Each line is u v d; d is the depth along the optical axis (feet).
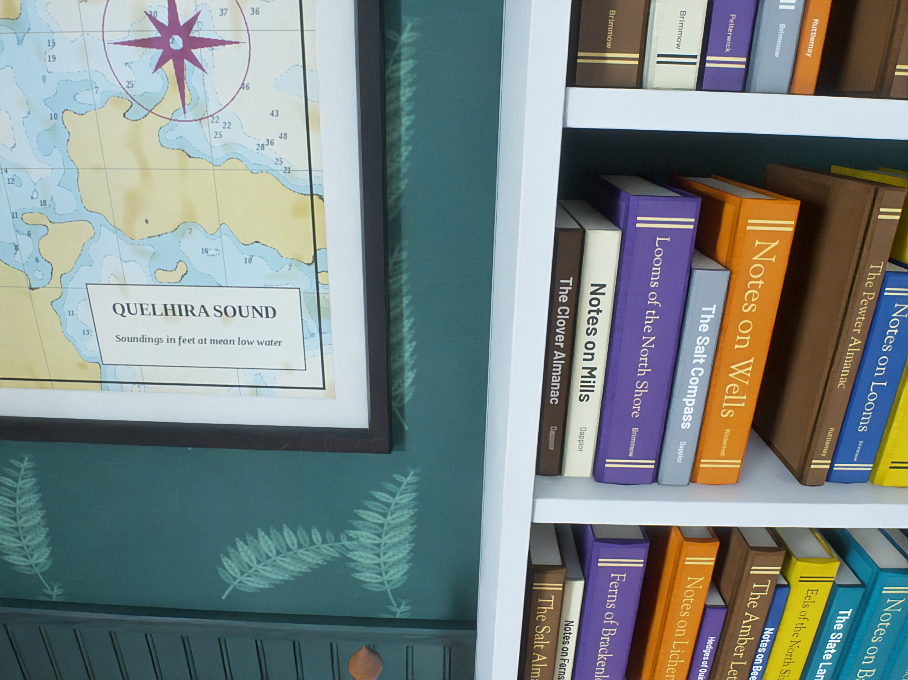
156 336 2.334
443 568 2.743
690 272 1.326
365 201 2.065
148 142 2.066
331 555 2.731
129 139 2.063
